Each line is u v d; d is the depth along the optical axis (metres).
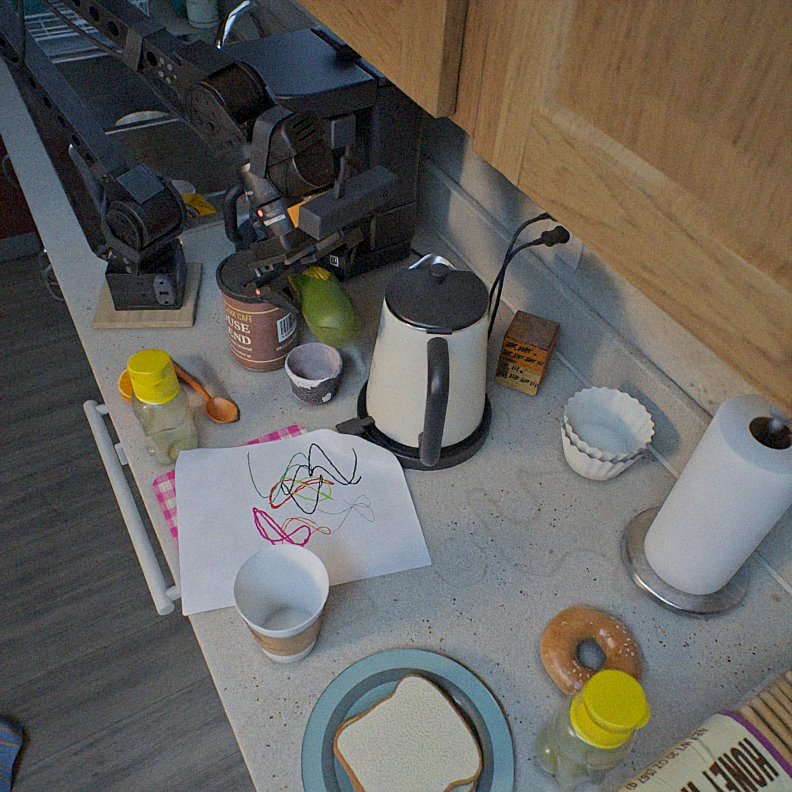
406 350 0.805
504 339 0.963
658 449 0.946
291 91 0.901
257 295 0.809
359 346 1.060
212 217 1.256
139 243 0.963
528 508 0.884
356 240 0.861
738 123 0.339
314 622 0.681
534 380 0.991
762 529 0.706
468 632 0.772
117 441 2.062
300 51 0.982
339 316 0.781
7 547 1.820
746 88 0.329
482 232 1.140
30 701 1.573
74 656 1.644
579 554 0.844
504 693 0.731
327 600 0.789
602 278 0.960
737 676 0.756
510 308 1.136
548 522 0.872
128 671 1.628
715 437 0.674
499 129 0.499
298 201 0.804
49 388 2.184
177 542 0.824
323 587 0.704
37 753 1.505
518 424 0.974
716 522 0.710
